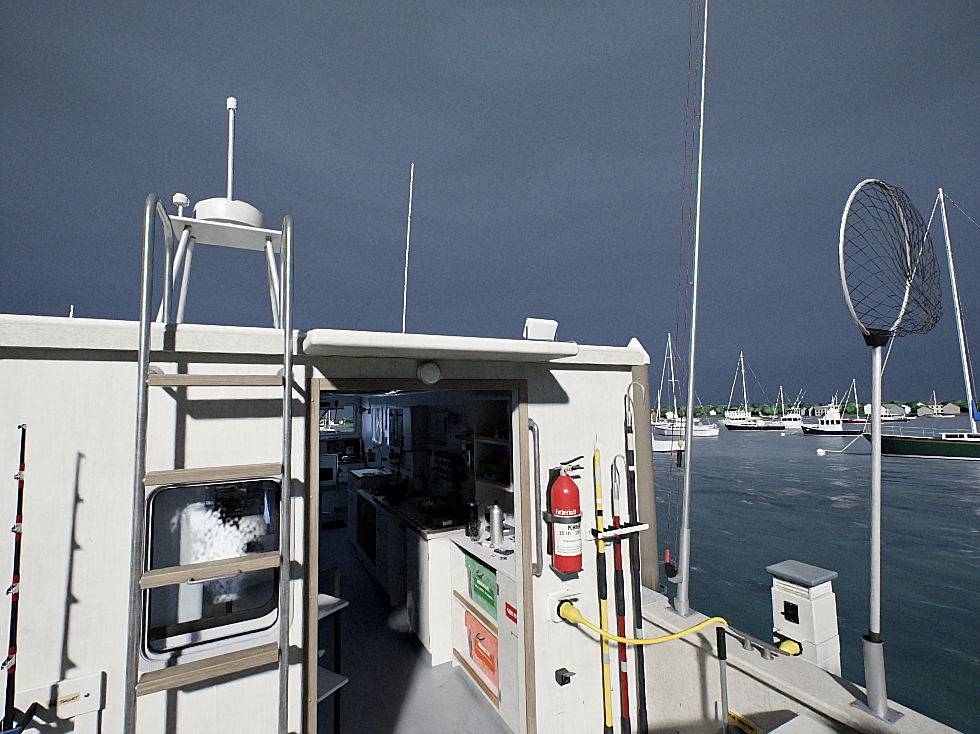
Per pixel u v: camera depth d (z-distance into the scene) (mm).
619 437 2291
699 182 2510
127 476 1364
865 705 1502
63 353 1317
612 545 2215
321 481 6177
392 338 1463
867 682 1493
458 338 1576
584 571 2125
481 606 2938
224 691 1435
